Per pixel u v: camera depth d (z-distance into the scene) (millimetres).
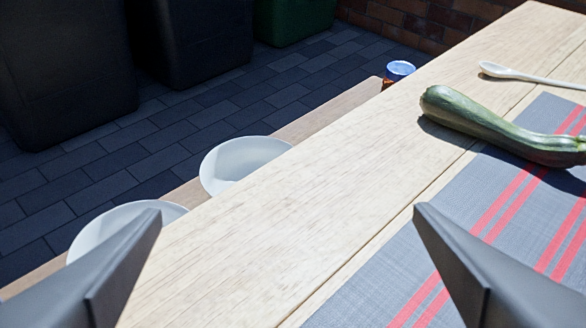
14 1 1196
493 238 341
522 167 408
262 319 284
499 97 506
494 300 82
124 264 99
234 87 1867
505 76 535
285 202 366
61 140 1528
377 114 471
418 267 318
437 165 409
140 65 1930
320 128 885
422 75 541
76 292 82
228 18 1793
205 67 1843
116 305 94
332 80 1939
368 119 463
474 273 89
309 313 288
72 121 1519
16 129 1406
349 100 970
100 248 101
